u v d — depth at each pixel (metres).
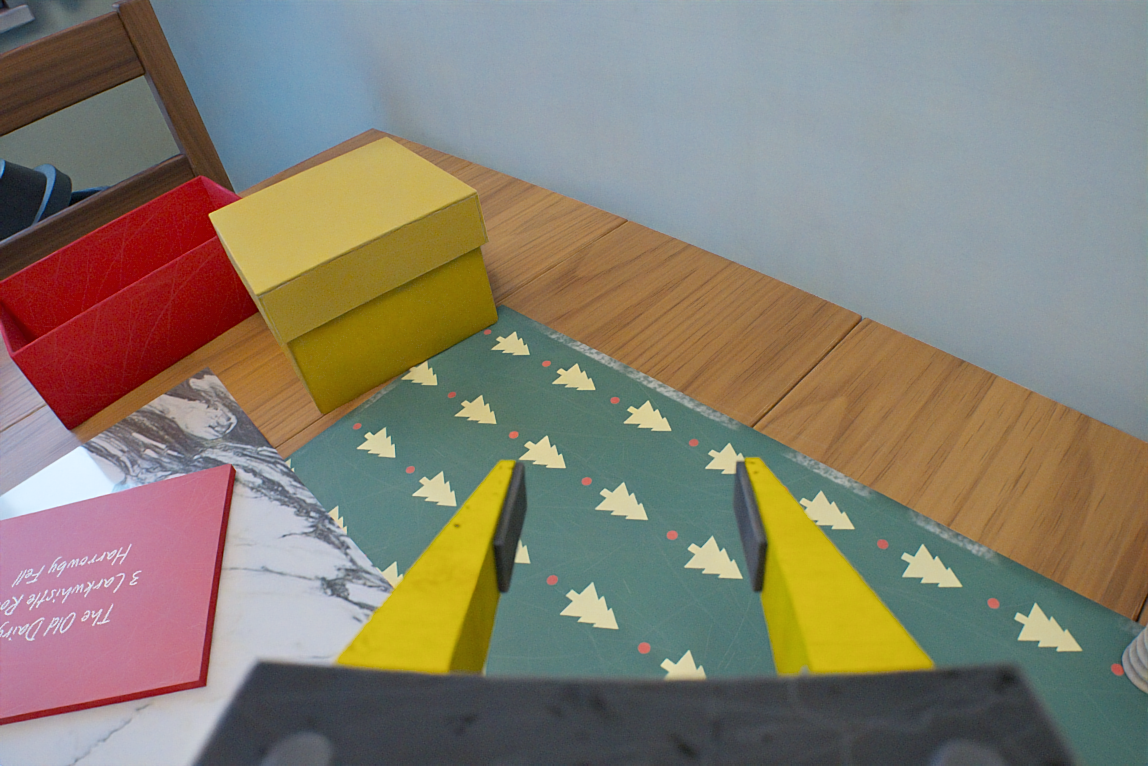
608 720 0.062
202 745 0.060
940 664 0.221
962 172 0.298
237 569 0.291
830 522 0.271
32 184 0.921
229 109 1.074
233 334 0.432
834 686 0.064
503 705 0.064
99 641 0.262
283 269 0.316
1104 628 0.218
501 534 0.136
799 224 0.388
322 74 0.740
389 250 0.333
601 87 0.443
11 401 0.416
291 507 0.314
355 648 0.102
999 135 0.275
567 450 0.321
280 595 0.278
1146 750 0.186
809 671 0.096
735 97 0.371
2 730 0.241
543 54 0.465
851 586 0.111
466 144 0.602
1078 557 0.240
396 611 0.110
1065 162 0.260
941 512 0.266
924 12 0.270
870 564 0.255
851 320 0.360
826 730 0.059
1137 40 0.217
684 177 0.435
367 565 0.285
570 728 0.062
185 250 0.505
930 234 0.328
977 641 0.224
